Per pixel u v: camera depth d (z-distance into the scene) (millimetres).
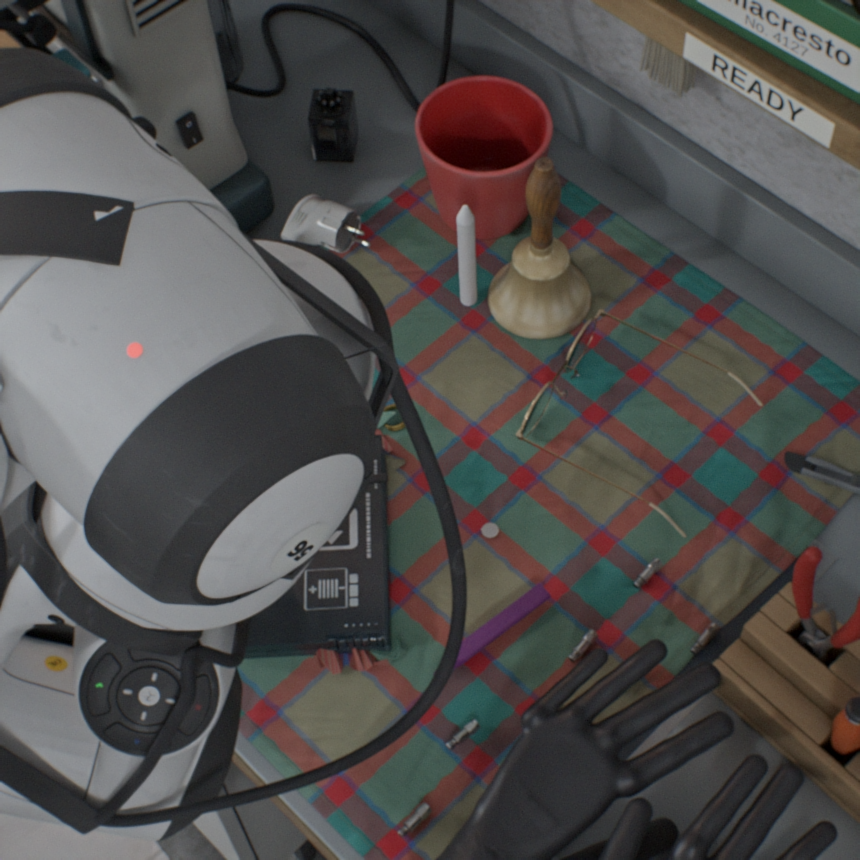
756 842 916
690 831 919
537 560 1102
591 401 1174
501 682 1053
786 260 1203
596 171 1301
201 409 468
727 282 1232
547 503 1127
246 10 1424
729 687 1015
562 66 1271
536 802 941
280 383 477
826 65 672
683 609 1077
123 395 475
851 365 1184
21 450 505
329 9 1420
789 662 991
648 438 1154
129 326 479
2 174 503
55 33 991
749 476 1133
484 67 1348
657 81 1208
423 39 1394
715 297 1223
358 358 608
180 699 728
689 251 1250
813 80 689
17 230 489
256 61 1388
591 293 1230
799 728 987
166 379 474
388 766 1024
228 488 467
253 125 1345
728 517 1115
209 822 1677
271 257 583
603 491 1131
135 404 474
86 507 485
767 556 1097
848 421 1155
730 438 1151
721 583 1087
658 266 1242
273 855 1761
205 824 1725
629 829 931
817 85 687
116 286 484
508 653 1064
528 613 1068
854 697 932
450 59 1379
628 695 1044
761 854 983
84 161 507
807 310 1214
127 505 474
